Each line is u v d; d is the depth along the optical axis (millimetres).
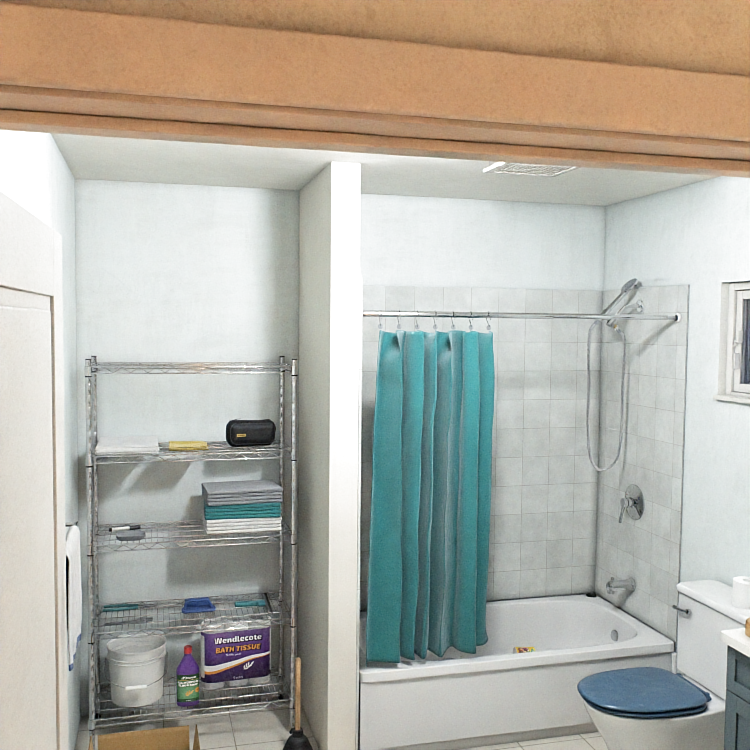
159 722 3941
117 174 3716
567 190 4025
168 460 3633
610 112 742
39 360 1375
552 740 3808
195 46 649
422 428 3620
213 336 4043
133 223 3918
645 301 4148
